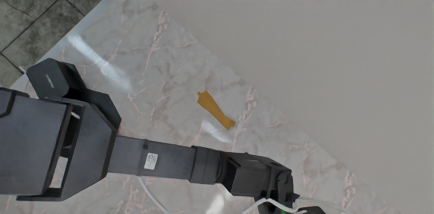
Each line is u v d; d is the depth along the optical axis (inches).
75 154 7.54
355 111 12.16
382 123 11.30
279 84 16.73
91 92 21.79
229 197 20.85
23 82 22.45
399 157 12.79
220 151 10.06
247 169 9.18
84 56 22.63
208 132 21.61
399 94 8.95
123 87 22.21
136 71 22.40
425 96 8.17
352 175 21.03
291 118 21.12
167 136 21.58
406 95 8.74
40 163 7.13
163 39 22.80
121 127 21.72
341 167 21.13
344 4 7.48
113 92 22.15
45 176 7.20
